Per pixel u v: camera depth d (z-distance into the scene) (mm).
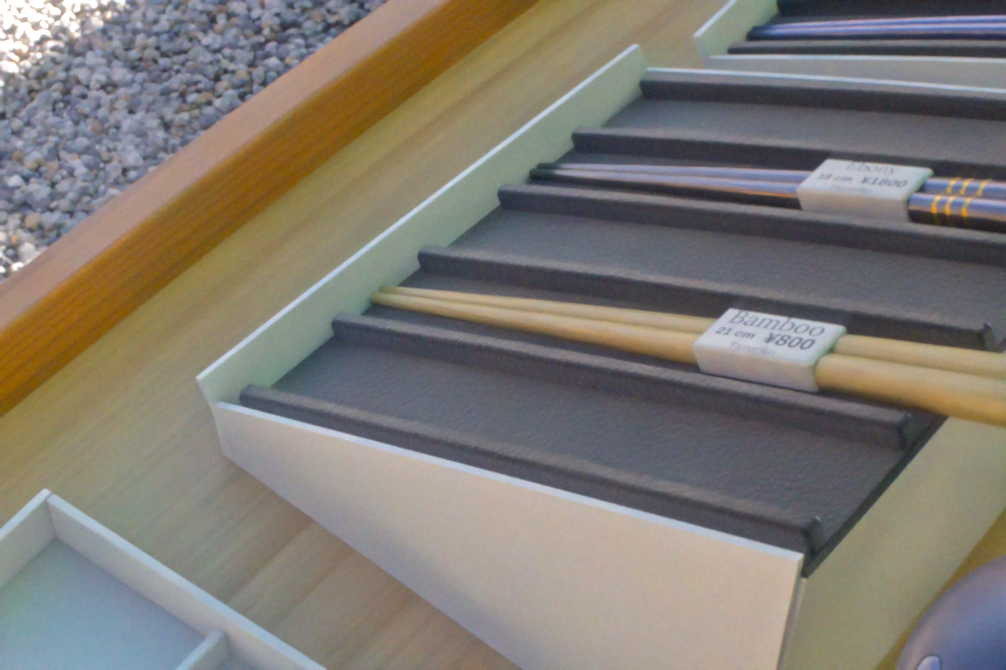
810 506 343
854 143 462
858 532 342
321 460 441
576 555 382
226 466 479
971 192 403
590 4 599
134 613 445
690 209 453
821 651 369
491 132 558
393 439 420
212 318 514
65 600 449
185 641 439
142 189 511
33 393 500
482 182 510
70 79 1672
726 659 363
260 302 516
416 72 566
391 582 451
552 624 408
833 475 348
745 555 336
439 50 570
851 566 351
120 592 450
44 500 450
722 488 359
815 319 391
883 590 385
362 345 475
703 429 379
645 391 396
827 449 356
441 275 491
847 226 414
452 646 438
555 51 583
